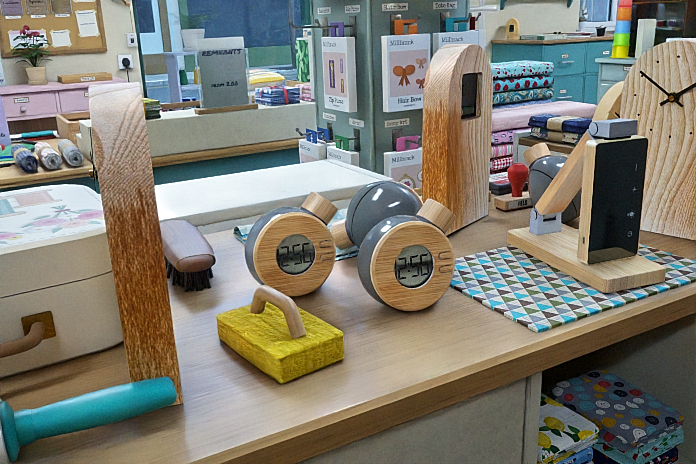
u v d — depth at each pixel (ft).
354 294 2.324
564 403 2.882
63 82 12.644
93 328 1.947
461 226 2.951
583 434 2.458
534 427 2.166
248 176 3.867
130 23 13.792
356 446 1.807
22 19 12.782
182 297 2.359
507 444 2.120
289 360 1.762
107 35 13.633
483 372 1.837
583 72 17.878
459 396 1.814
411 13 5.023
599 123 2.224
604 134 2.208
